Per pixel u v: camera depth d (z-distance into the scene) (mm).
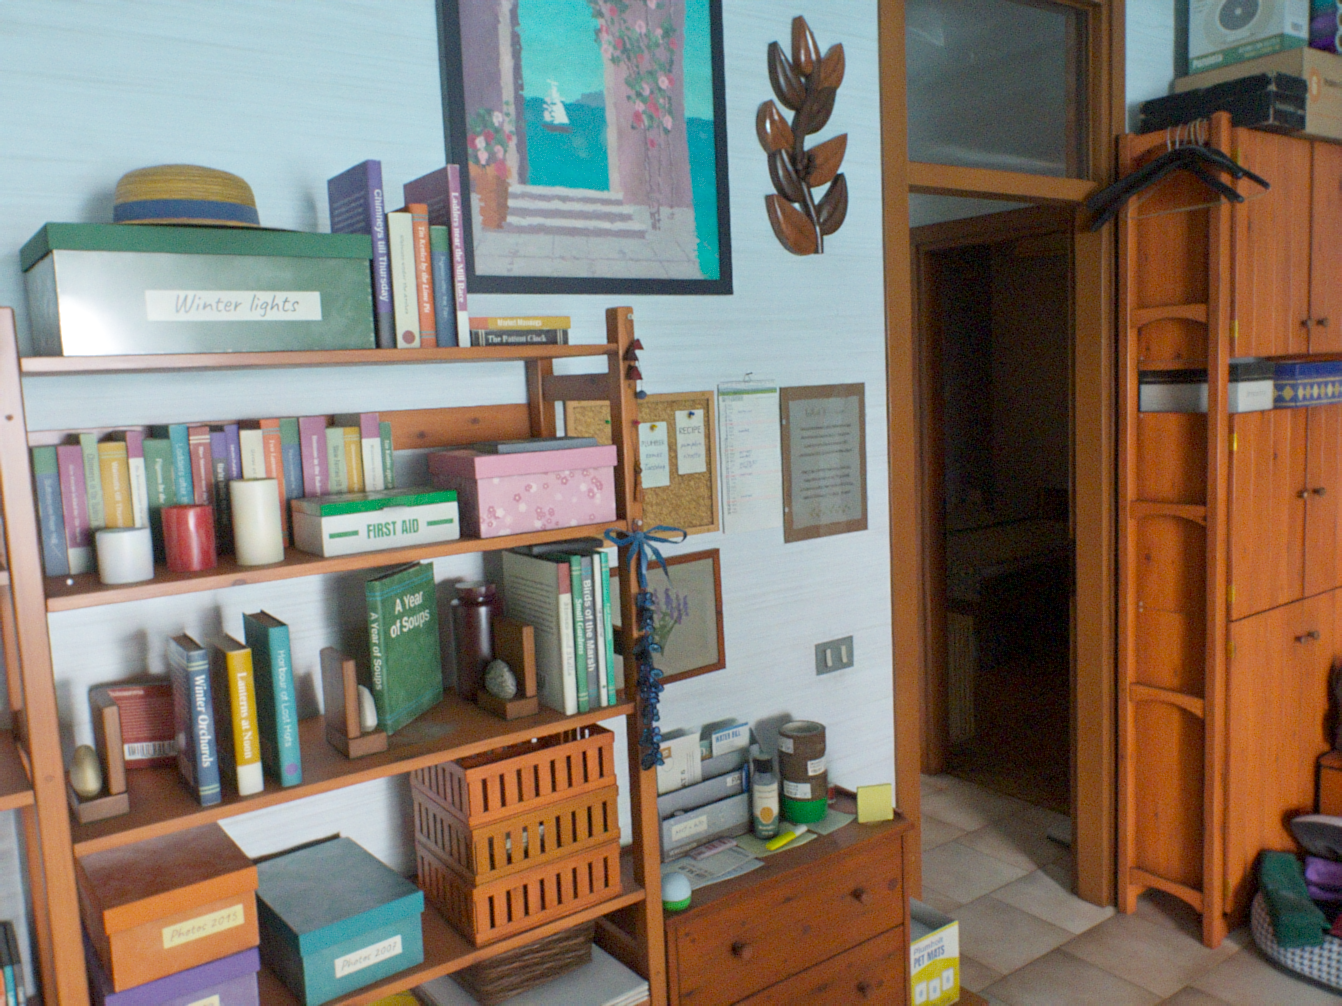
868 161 2526
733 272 2314
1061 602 6236
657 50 2138
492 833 1692
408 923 1639
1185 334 2983
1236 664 2981
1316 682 3273
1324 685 3305
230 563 1520
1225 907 3054
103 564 1393
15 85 1539
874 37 2512
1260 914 2974
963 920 3273
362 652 1888
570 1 2019
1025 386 8624
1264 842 3142
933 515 4319
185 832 1618
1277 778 3164
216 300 1413
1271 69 2969
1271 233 2944
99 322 1334
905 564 2666
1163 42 3198
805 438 2451
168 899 1428
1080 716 3300
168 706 1605
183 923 1446
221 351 1421
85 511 1491
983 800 4157
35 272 1435
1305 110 2894
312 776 1544
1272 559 3063
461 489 1701
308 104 1776
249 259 1435
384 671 1700
